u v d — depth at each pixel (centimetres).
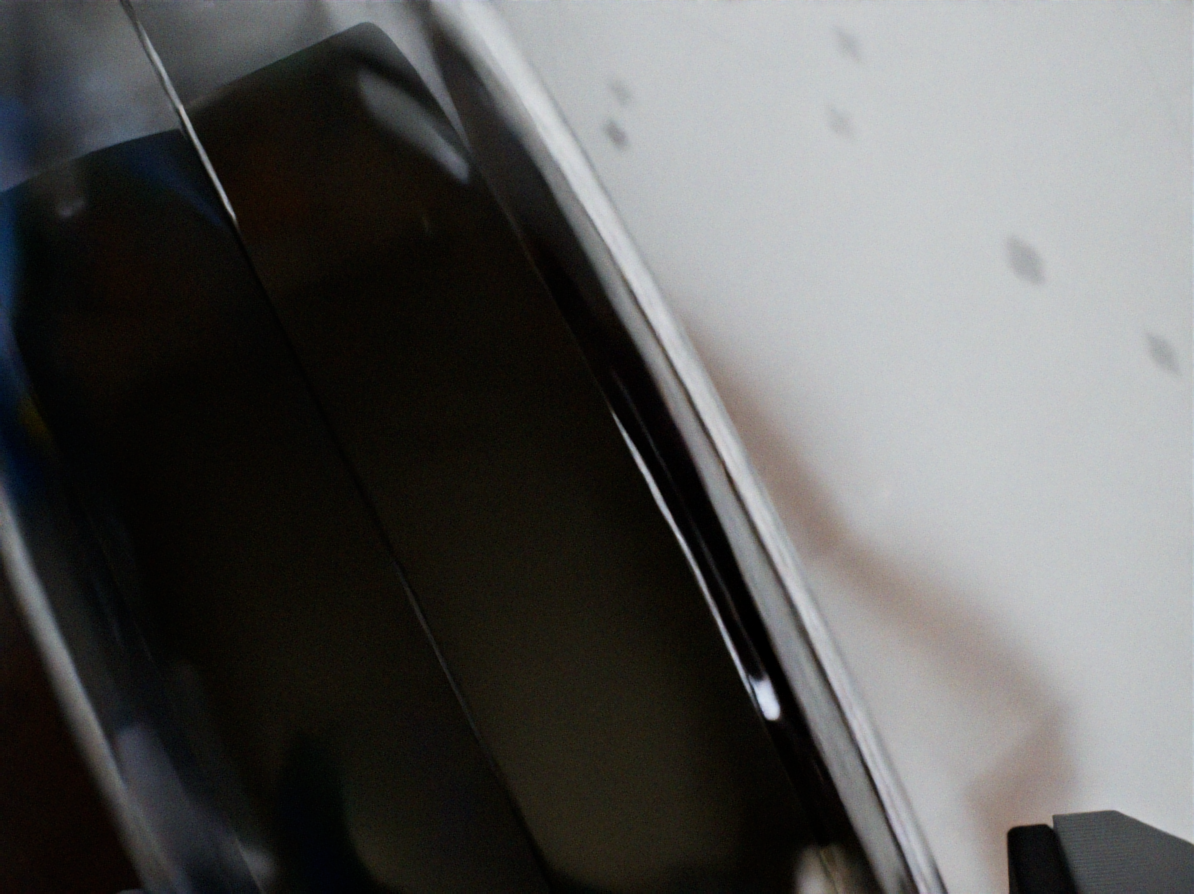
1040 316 19.0
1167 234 19.1
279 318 12.5
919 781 19.4
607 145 18.4
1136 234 19.0
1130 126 18.9
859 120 18.6
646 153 18.4
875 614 19.2
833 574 19.0
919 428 19.0
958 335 19.0
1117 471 19.3
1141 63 18.9
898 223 18.8
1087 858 13.8
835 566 19.0
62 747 18.4
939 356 19.0
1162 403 19.3
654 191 18.5
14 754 18.4
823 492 19.0
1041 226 18.9
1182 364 19.2
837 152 18.6
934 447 19.1
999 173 18.8
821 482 19.0
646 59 18.3
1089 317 19.1
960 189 18.8
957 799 19.5
